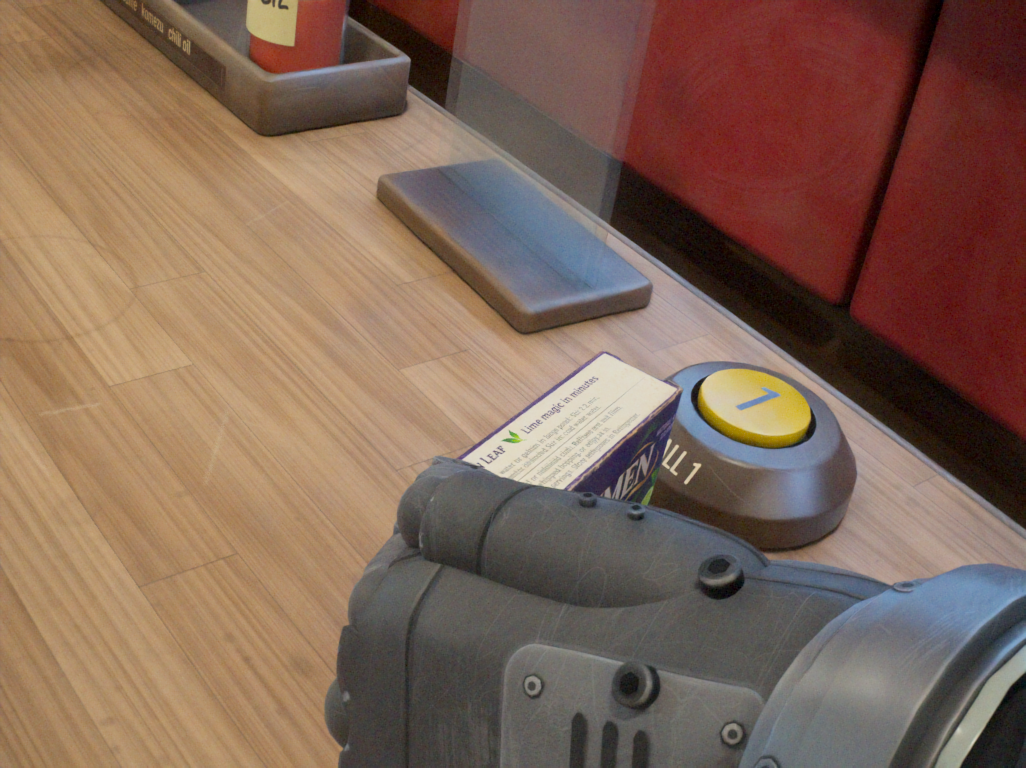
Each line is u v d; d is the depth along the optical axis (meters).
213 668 0.361
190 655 0.363
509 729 0.189
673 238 1.154
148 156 0.597
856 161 0.936
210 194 0.576
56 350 0.468
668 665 0.178
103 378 0.459
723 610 0.180
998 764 0.138
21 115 0.614
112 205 0.557
